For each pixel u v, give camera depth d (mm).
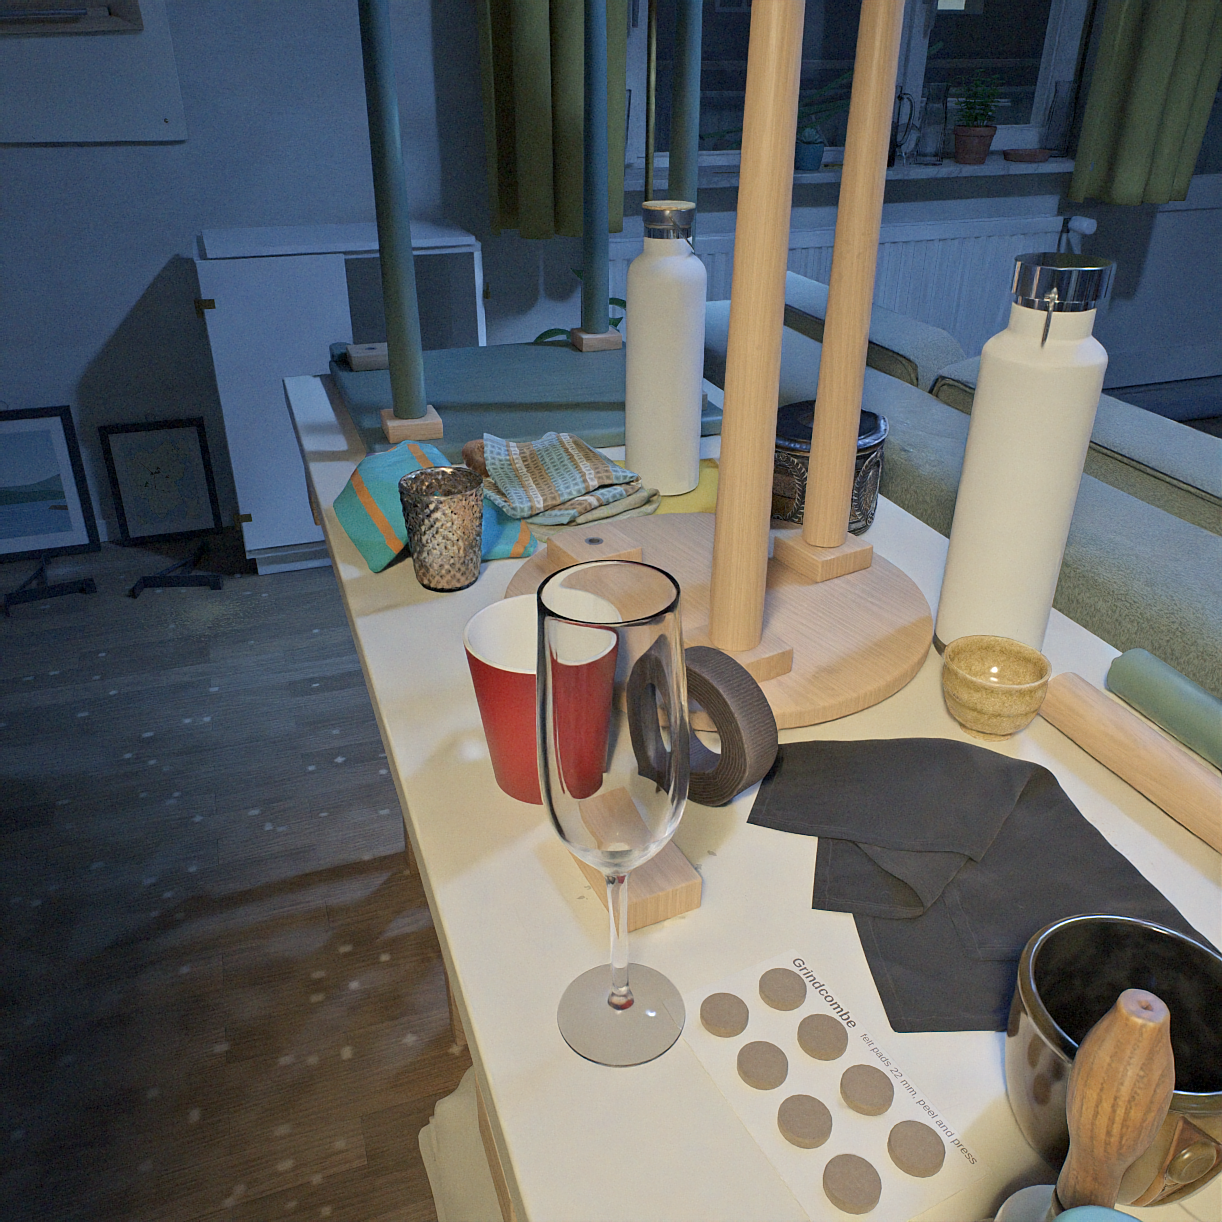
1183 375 4035
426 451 968
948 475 1052
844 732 685
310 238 2309
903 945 523
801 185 2950
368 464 953
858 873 566
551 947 522
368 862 1683
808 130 2872
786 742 675
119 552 2680
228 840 1727
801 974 506
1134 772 621
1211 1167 386
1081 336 646
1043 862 563
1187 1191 390
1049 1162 410
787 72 536
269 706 2071
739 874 568
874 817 602
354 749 1948
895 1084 454
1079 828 583
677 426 997
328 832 1746
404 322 1057
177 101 2356
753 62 538
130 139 2358
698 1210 406
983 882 558
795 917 541
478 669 577
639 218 2838
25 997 1448
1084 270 622
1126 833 600
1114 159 3019
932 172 2950
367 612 823
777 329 598
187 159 2430
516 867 572
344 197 2574
